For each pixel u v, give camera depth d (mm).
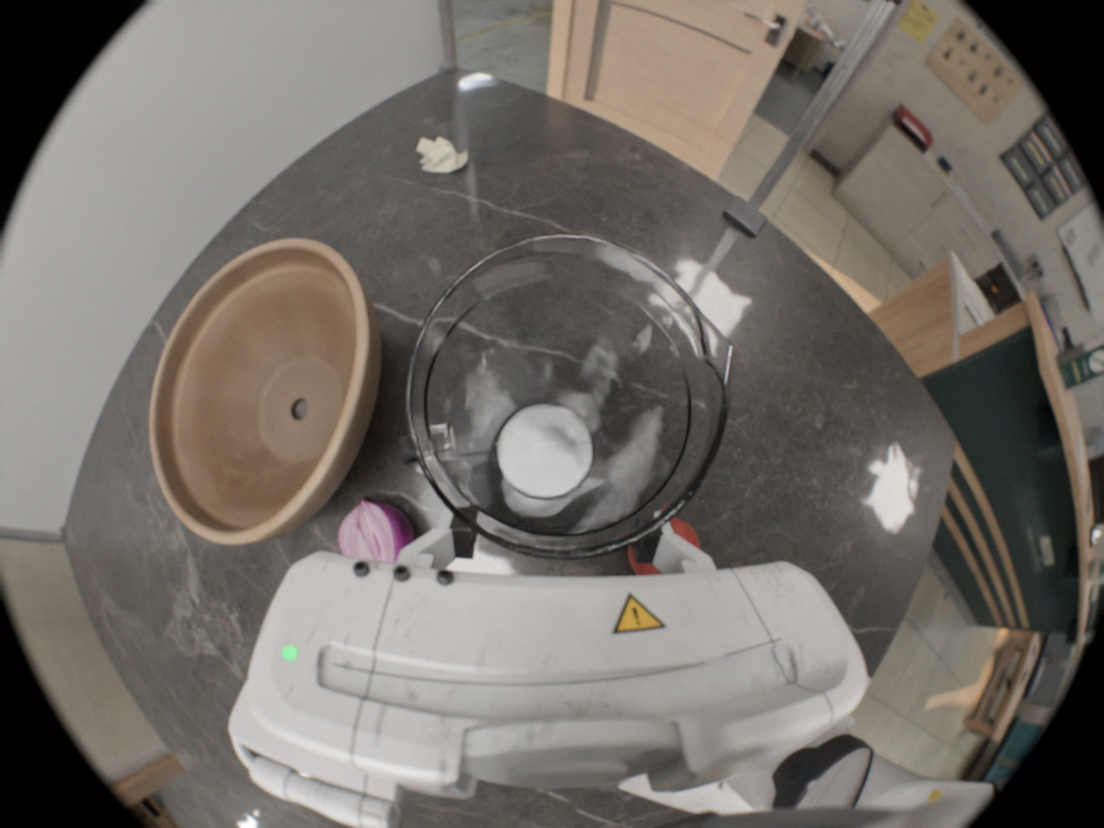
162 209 279
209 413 289
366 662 80
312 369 360
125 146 146
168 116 181
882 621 337
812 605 99
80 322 216
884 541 365
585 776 64
